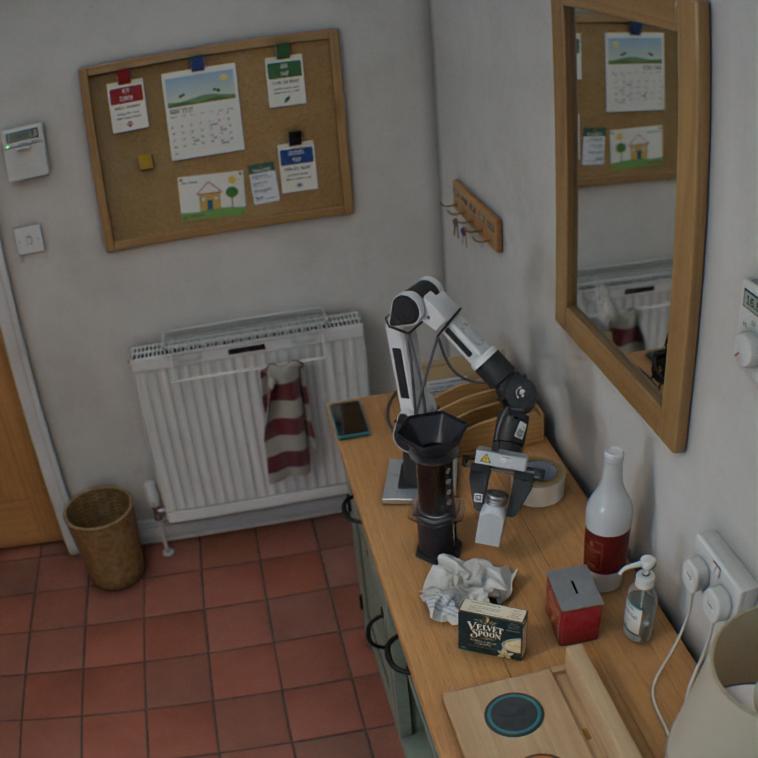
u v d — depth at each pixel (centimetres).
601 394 168.4
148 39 226.0
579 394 180.2
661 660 137.4
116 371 270.7
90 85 226.7
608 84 136.9
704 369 126.2
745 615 95.6
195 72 232.0
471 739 124.7
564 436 193.4
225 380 266.1
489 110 205.0
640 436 153.2
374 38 240.2
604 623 146.7
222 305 268.6
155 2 221.3
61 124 231.3
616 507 144.5
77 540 268.8
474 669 140.1
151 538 300.5
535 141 179.1
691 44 105.9
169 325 267.7
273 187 253.2
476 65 207.8
